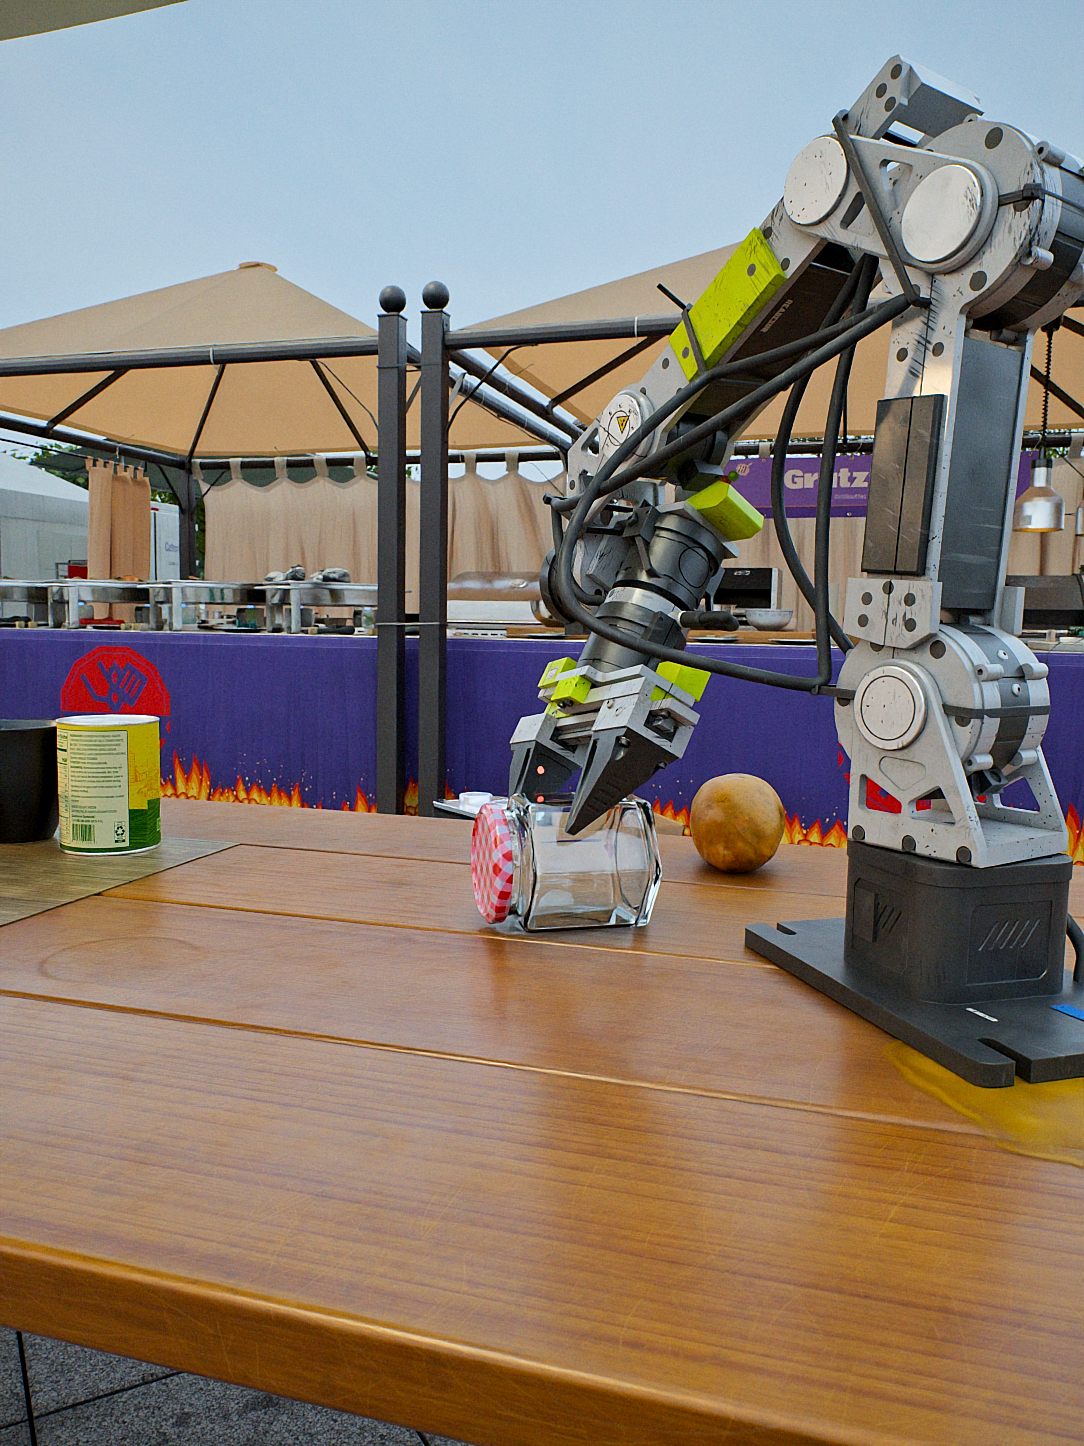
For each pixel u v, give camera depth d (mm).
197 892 734
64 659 5039
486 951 614
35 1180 358
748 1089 438
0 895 713
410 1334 285
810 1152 386
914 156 509
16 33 2168
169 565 15458
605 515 7101
